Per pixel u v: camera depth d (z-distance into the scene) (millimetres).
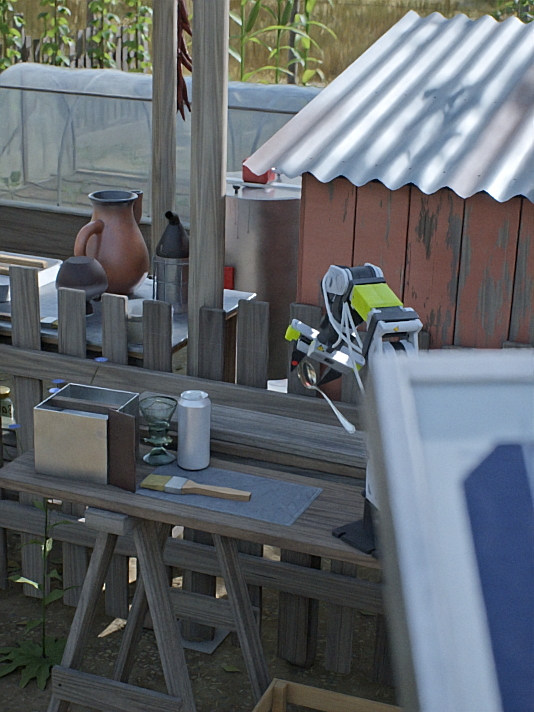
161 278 3488
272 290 4104
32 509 3421
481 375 527
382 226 2878
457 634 470
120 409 2580
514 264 2791
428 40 3700
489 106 3185
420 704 458
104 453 2545
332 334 2486
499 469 508
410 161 2888
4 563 3539
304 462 2670
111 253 3566
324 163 2871
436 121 3087
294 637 3245
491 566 486
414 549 483
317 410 3006
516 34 3714
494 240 2792
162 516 2461
